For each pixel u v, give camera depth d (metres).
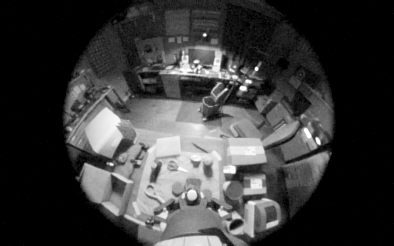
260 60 1.529
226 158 0.445
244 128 1.093
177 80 1.728
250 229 0.172
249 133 1.045
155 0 0.668
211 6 0.831
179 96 2.109
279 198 0.747
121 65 1.587
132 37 1.252
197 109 1.939
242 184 0.344
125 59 1.646
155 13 0.906
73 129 0.487
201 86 2.442
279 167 1.095
